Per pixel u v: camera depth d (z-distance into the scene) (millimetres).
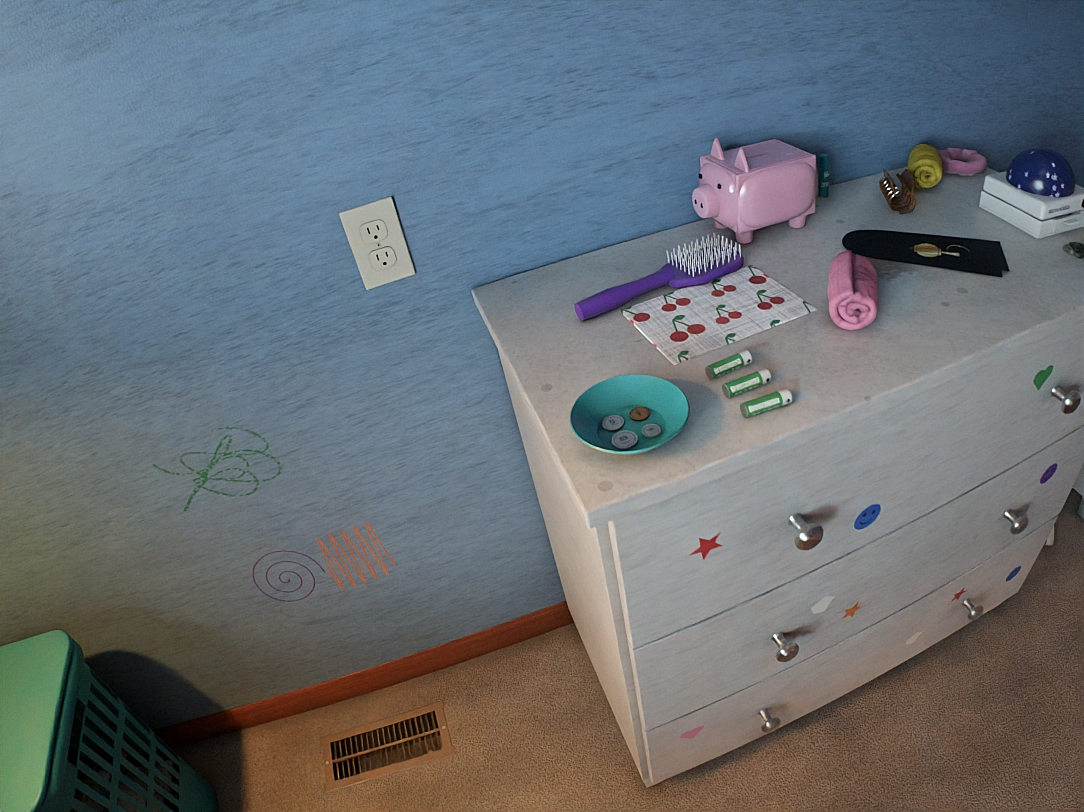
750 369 649
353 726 1297
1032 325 614
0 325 713
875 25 838
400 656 1327
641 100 820
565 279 865
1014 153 1055
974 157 939
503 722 1257
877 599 876
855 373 613
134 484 910
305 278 824
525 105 782
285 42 656
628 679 805
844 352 641
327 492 1029
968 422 692
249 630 1157
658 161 877
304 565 1103
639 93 813
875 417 623
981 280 696
